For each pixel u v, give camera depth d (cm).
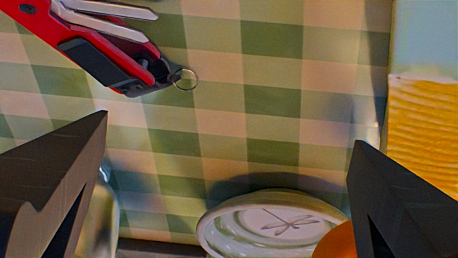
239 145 53.7
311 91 48.4
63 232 19.2
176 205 60.9
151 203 61.1
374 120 49.8
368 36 44.1
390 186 19.2
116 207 56.6
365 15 42.8
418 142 38.5
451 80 34.8
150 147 55.2
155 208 61.6
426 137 38.2
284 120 50.9
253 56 46.5
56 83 50.8
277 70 47.2
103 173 57.8
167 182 58.4
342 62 46.0
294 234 60.1
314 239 60.2
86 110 52.7
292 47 45.5
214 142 53.8
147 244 65.5
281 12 43.4
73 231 19.5
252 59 46.7
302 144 52.7
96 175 21.1
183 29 45.5
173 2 43.9
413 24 36.1
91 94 51.3
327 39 44.7
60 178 17.4
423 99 36.1
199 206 60.6
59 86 51.0
